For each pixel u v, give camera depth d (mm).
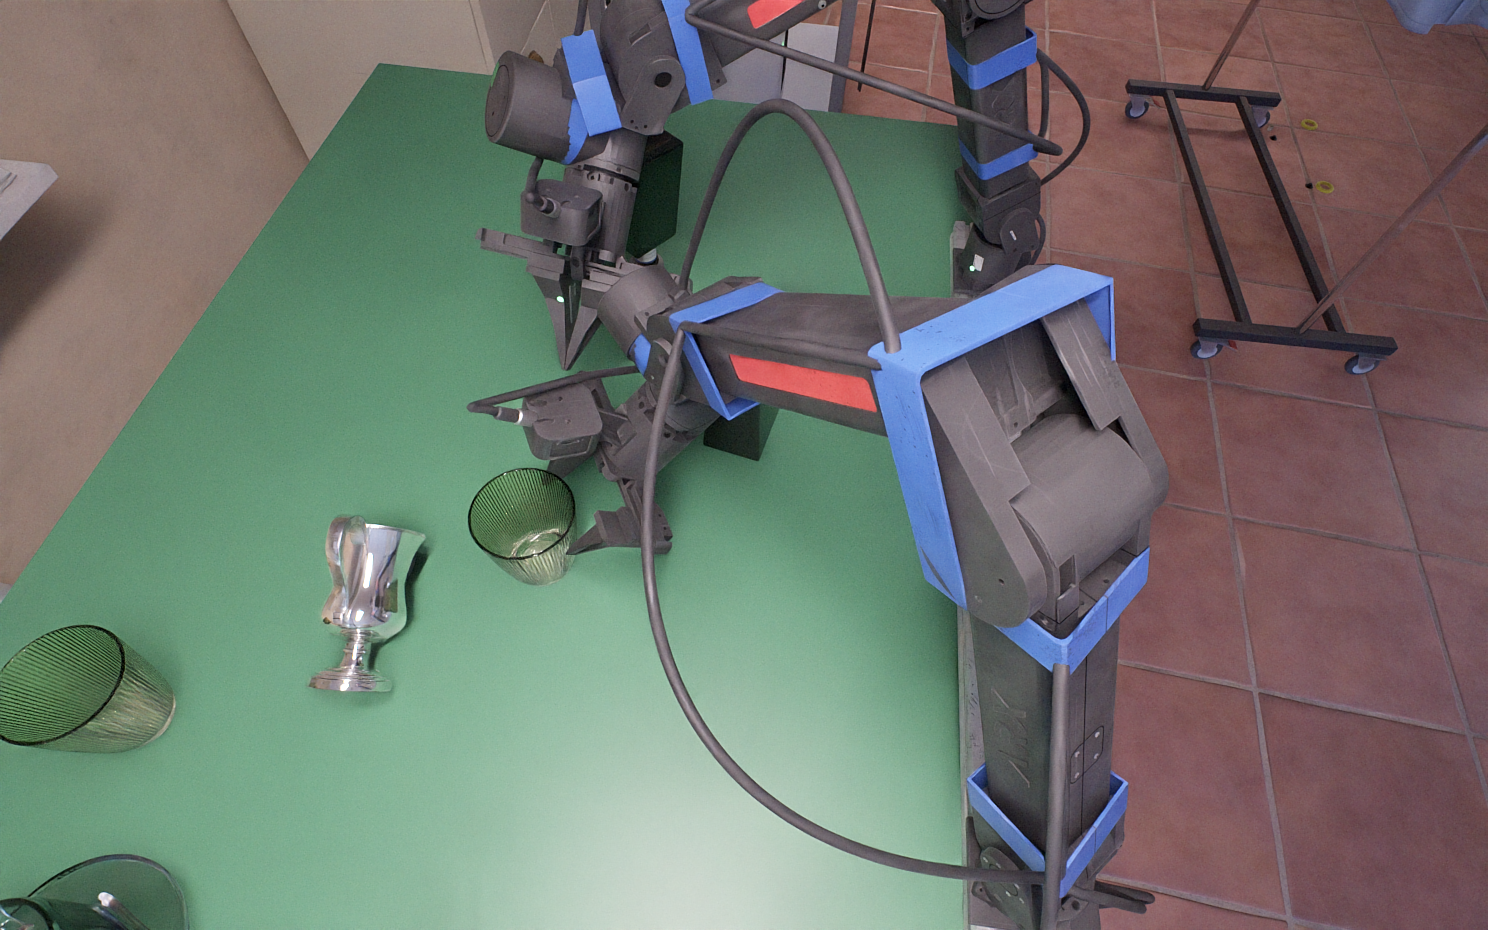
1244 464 1886
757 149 1039
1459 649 1645
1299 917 1362
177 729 612
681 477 755
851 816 595
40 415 1240
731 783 605
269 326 840
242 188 1637
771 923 555
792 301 404
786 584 698
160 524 707
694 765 611
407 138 1025
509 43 1638
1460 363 2093
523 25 1706
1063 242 2299
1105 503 286
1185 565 1730
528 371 819
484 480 745
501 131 527
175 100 1439
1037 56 615
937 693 649
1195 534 1774
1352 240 2352
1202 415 1963
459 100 1075
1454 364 2090
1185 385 2015
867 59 2796
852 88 2694
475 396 799
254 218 1683
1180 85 2551
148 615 661
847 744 624
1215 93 2536
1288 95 2768
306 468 745
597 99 529
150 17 1365
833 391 348
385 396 795
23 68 1155
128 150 1350
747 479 756
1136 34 2957
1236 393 2007
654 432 392
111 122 1311
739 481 755
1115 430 311
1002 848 453
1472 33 3058
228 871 560
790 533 726
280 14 1529
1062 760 292
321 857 567
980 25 608
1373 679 1602
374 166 992
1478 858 1424
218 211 1576
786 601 689
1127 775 1481
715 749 348
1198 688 1579
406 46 1559
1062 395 321
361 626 590
